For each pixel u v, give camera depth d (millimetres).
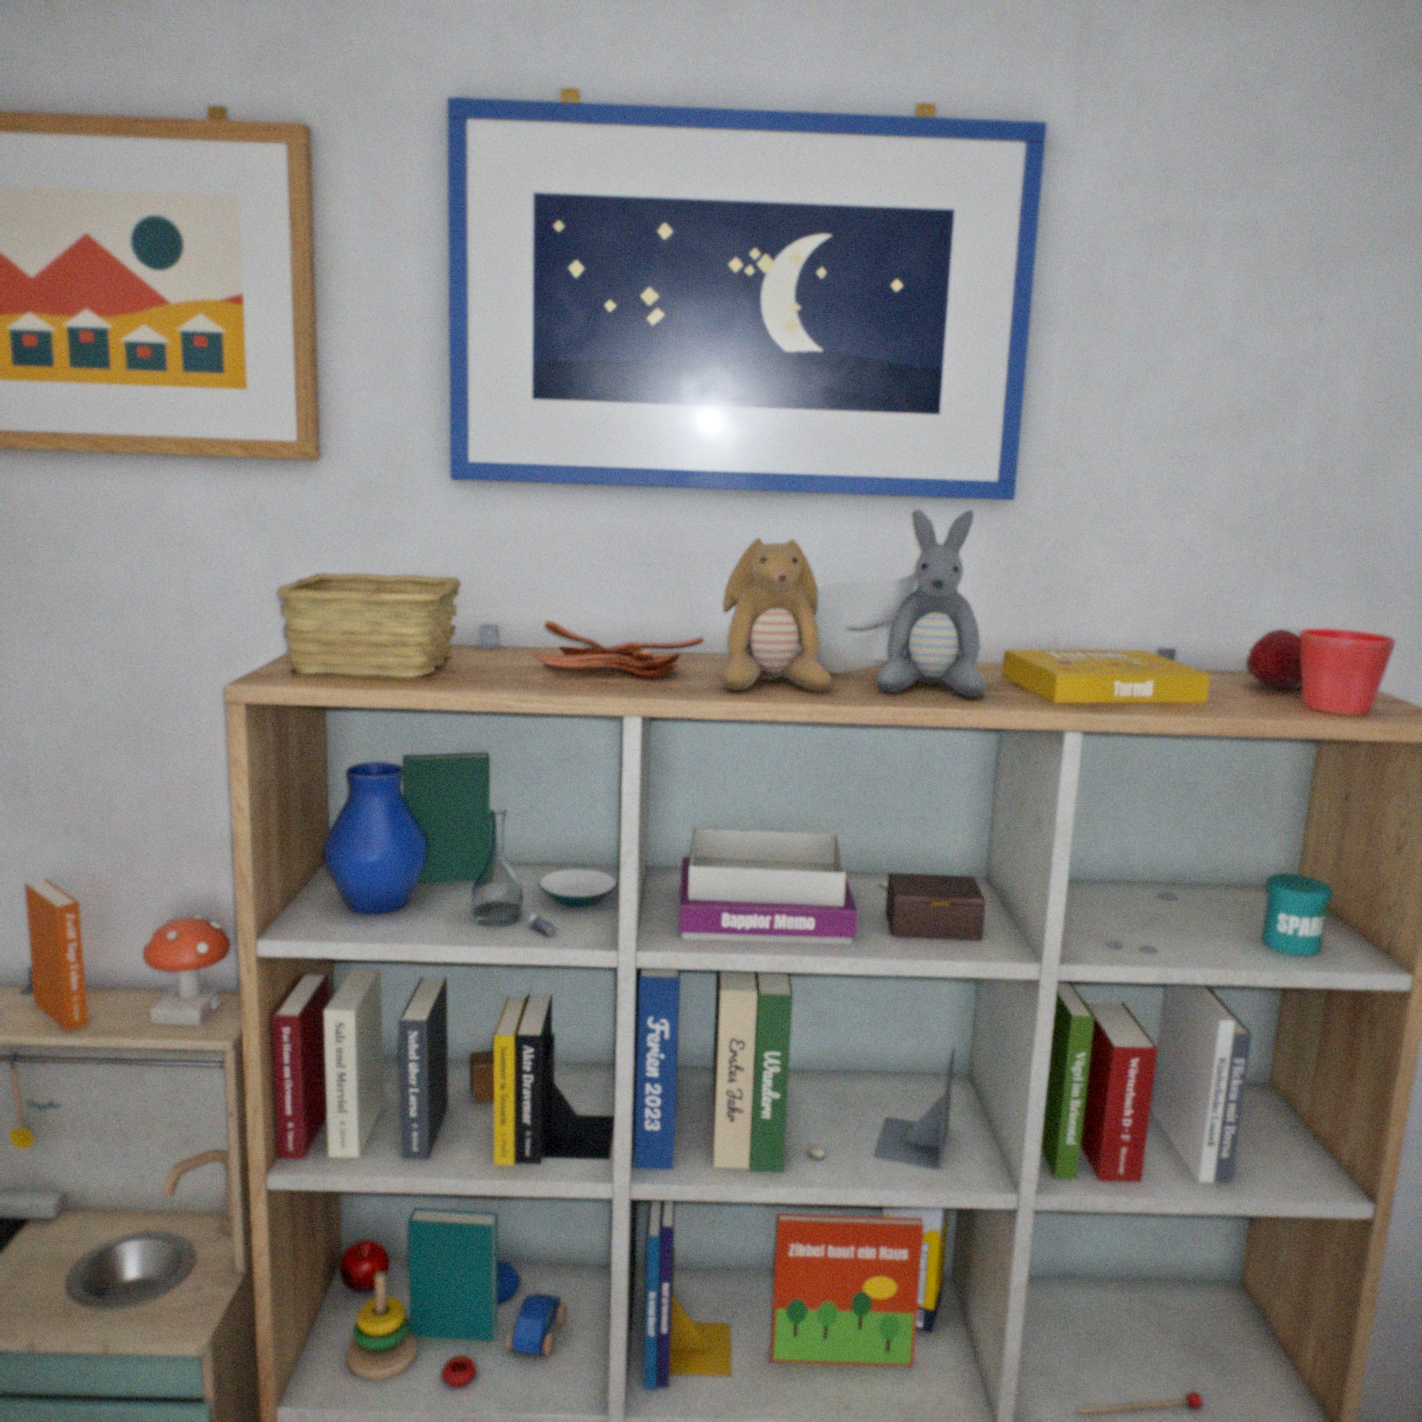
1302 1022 1901
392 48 1682
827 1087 1937
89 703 1867
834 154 1695
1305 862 1909
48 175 1692
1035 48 1689
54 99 1691
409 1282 2002
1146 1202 1682
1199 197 1731
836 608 1651
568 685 1585
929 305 1738
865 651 1689
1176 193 1730
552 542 1823
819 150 1694
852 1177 1703
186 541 1818
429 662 1596
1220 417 1794
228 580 1830
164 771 1890
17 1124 1996
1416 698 1884
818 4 1675
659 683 1619
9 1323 1767
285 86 1690
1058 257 1746
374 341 1761
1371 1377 2135
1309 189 1730
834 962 1604
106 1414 1762
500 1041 1663
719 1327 1925
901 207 1711
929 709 1528
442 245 1735
